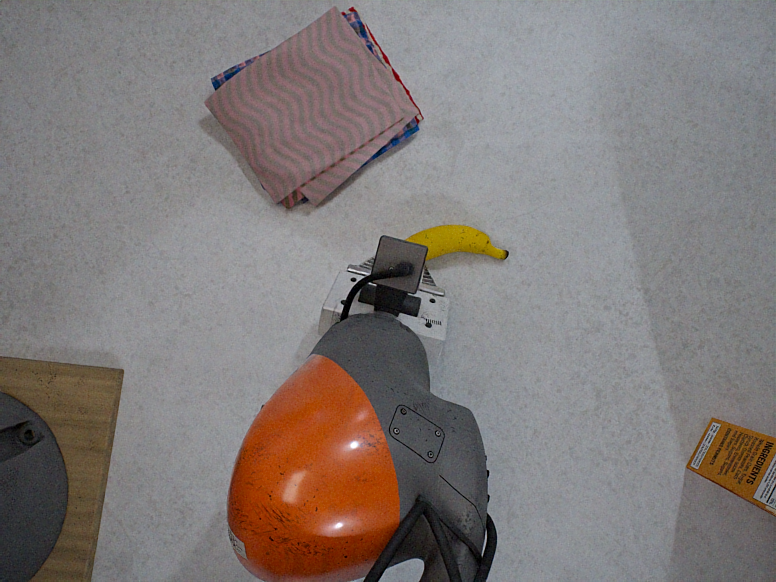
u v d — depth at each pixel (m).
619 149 0.651
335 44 0.622
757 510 0.638
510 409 0.641
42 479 0.589
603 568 0.635
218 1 0.656
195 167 0.649
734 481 0.562
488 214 0.648
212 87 0.653
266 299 0.644
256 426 0.345
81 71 0.653
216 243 0.646
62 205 0.647
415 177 0.650
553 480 0.638
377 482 0.323
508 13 0.657
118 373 0.626
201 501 0.636
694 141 0.652
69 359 0.641
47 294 0.644
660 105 0.653
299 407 0.346
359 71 0.621
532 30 0.656
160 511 0.636
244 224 0.647
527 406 0.641
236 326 0.643
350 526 0.319
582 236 0.648
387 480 0.326
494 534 0.358
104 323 0.643
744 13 0.657
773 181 0.651
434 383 0.641
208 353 0.642
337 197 0.649
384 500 0.324
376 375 0.370
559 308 0.645
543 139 0.652
